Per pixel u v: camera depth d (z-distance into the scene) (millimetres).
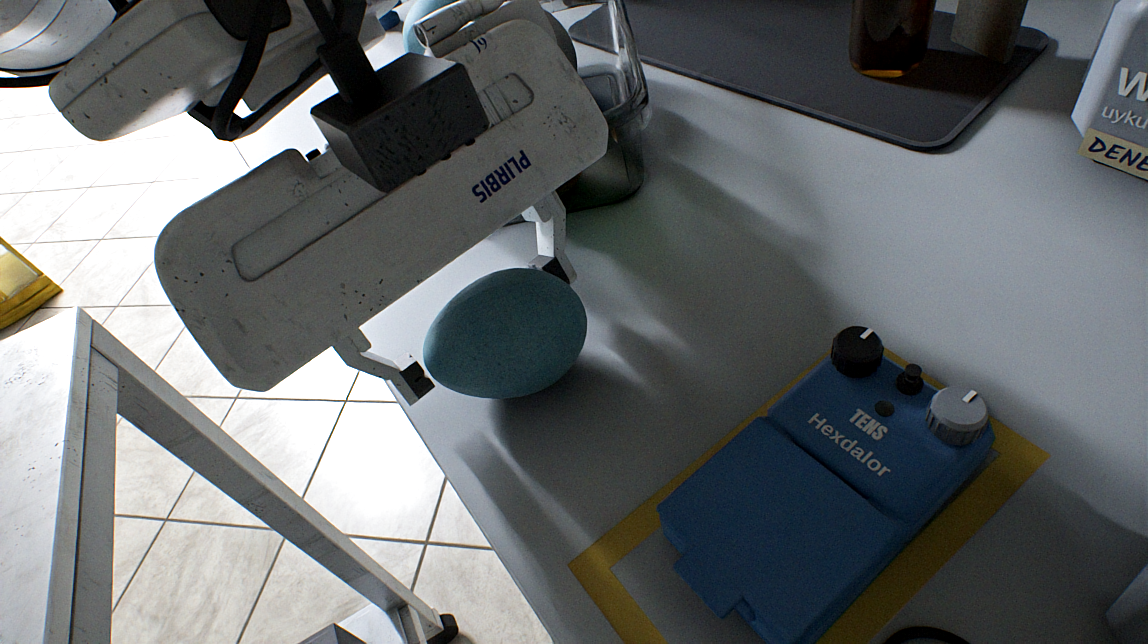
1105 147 319
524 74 288
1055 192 335
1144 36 282
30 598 350
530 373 284
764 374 299
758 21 506
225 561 1323
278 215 250
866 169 375
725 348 313
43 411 447
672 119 448
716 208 379
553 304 285
